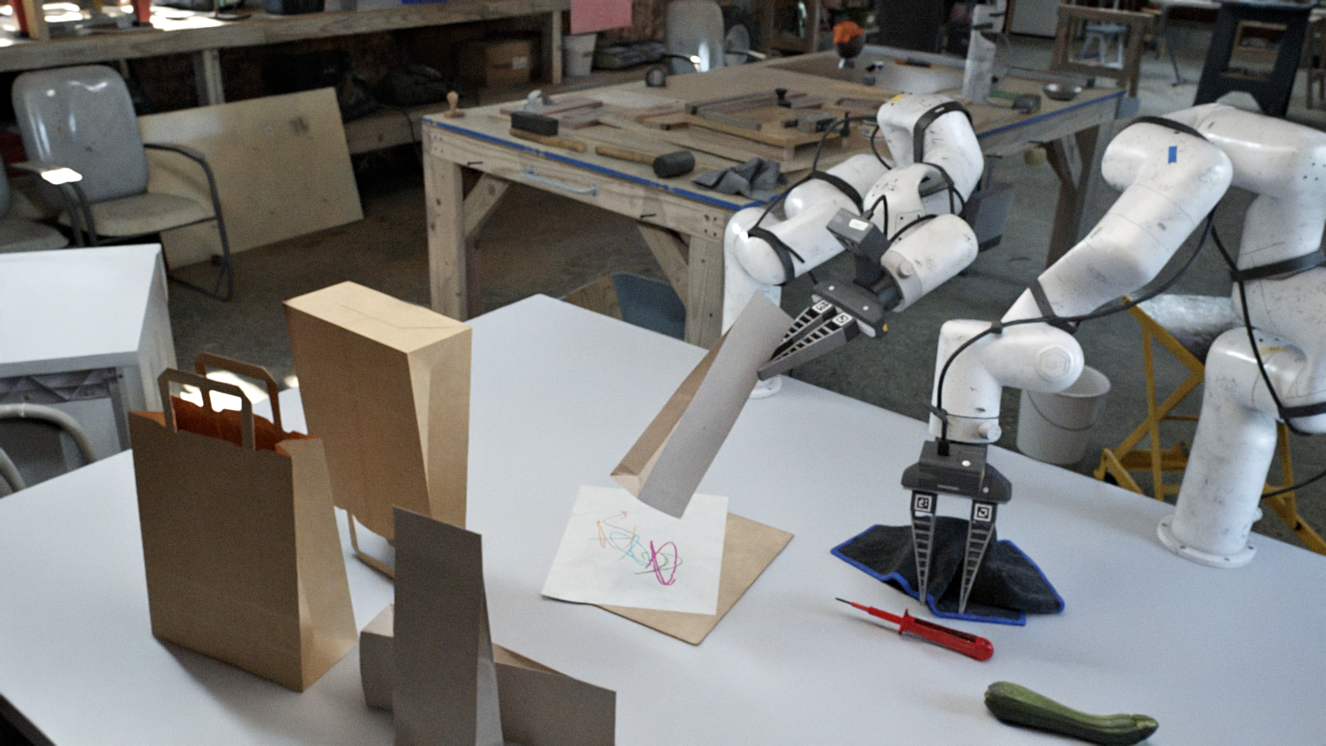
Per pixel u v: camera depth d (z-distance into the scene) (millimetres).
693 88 4054
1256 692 1256
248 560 1170
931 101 1648
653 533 1498
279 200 5270
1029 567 1457
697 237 2879
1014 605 1359
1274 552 1520
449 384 1266
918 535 1308
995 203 3732
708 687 1229
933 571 1405
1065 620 1364
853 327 1355
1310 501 3419
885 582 1423
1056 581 1439
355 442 1320
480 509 1545
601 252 5321
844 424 1821
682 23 7212
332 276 4890
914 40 6509
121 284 2331
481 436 1738
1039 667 1281
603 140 3265
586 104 3636
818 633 1323
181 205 4321
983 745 1163
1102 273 1252
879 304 1352
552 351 2045
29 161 4276
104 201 4503
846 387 4044
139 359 2051
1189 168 1196
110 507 1515
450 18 5881
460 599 1026
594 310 3804
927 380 4125
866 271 1362
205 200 4983
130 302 2242
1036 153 3894
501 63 6546
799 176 2965
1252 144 1239
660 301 3890
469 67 6599
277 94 6164
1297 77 10945
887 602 1384
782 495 1609
